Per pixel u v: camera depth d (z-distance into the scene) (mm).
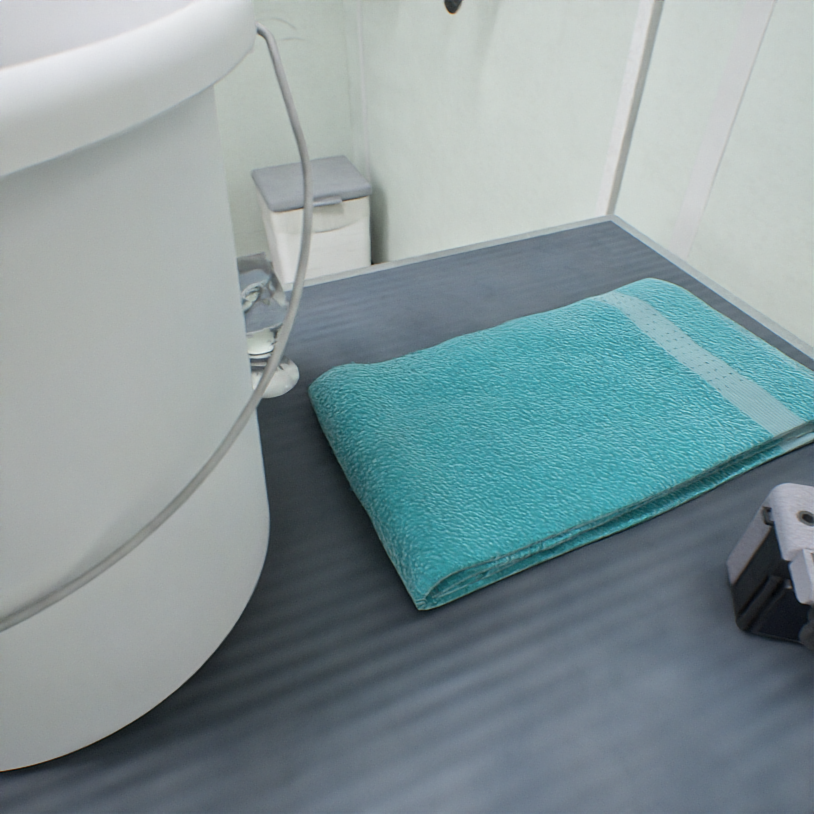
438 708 292
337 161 1738
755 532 310
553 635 318
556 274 585
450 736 283
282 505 383
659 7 675
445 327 522
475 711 291
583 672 304
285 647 315
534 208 1029
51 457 165
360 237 1726
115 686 249
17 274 134
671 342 465
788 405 412
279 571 348
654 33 693
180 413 205
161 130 159
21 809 262
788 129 581
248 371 274
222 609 290
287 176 1661
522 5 911
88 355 160
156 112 132
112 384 171
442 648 314
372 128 1677
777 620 300
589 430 399
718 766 272
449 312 539
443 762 275
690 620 324
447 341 478
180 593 249
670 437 389
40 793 267
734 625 321
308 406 450
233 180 1816
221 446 205
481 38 1040
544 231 661
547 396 424
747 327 519
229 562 280
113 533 199
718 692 296
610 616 326
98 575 192
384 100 1537
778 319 647
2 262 130
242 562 297
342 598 335
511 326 486
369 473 364
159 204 165
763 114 601
